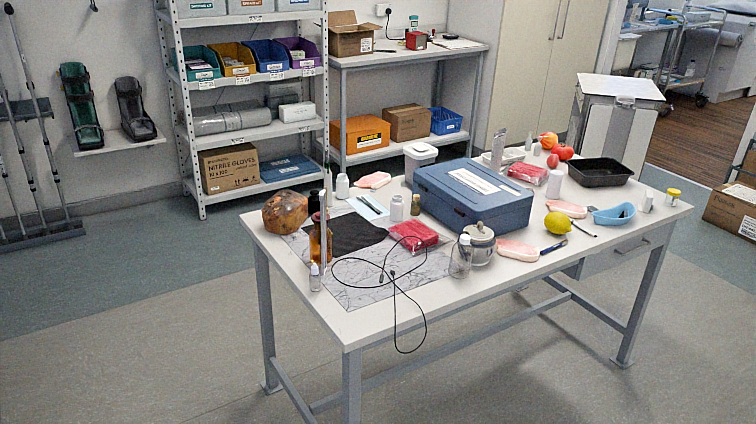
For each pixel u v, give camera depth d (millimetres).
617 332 2650
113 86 3220
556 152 2388
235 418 2138
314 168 3777
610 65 4601
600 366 2448
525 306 2801
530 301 2838
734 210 3469
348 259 1683
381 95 4256
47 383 2260
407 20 4087
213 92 3549
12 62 2910
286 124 3548
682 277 3072
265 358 2192
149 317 2635
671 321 2735
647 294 2264
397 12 4013
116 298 2751
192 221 3430
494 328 2379
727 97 6056
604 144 3081
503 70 4001
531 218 1949
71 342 2471
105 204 3483
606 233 1875
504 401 2256
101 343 2471
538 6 3911
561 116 4582
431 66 4391
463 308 1626
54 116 3125
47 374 2302
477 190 1848
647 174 4276
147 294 2786
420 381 2336
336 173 4108
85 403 2177
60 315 2626
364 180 2139
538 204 2044
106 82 3191
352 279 1594
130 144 3125
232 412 2163
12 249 3077
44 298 2732
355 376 1483
